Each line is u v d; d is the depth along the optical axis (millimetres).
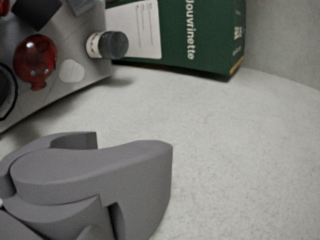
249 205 148
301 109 319
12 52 225
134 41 538
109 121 301
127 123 293
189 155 221
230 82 458
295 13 369
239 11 374
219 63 417
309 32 370
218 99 362
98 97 397
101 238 69
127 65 661
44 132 278
